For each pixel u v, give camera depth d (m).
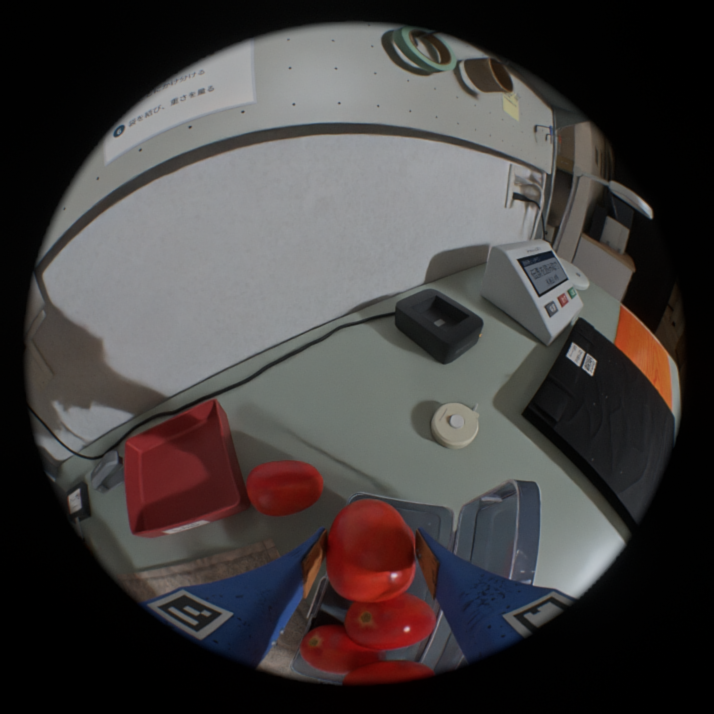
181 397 0.287
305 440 0.242
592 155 0.567
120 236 0.146
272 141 0.180
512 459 0.202
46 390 0.124
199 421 0.251
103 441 0.222
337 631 0.078
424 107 0.190
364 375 0.299
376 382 0.290
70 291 0.124
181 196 0.167
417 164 0.283
